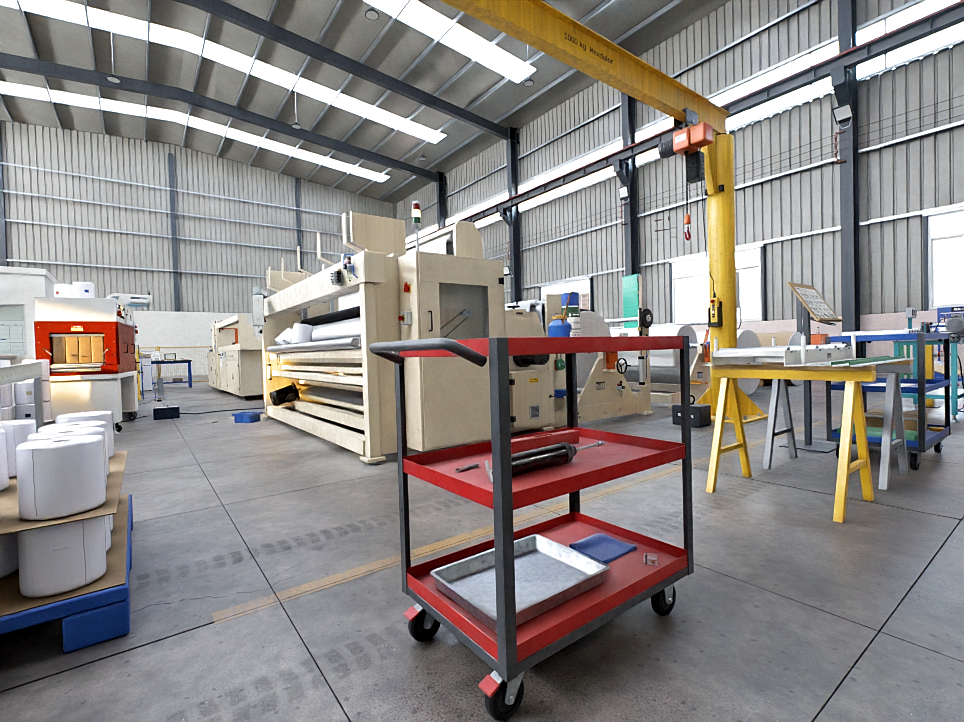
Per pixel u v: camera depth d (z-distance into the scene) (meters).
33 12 13.729
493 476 0.976
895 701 1.048
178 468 3.494
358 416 4.331
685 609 1.437
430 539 2.032
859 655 1.205
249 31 15.045
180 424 5.854
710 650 1.241
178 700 1.117
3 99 17.950
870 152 10.812
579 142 17.779
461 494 1.082
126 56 16.100
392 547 1.960
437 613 1.193
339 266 3.680
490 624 1.095
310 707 1.082
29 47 15.199
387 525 2.212
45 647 1.340
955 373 4.416
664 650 1.247
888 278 10.637
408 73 16.653
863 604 1.436
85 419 2.051
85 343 5.201
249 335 11.183
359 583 1.660
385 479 3.020
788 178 12.177
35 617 1.267
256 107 19.475
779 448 3.567
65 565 1.340
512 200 19.683
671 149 4.736
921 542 1.858
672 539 1.957
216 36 15.327
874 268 10.832
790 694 1.078
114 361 5.313
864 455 2.305
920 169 10.147
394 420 3.542
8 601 1.308
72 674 1.221
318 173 25.906
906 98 10.296
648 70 4.277
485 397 3.698
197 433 5.108
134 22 14.519
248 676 1.193
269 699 1.111
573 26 3.662
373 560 1.842
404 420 1.350
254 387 8.810
